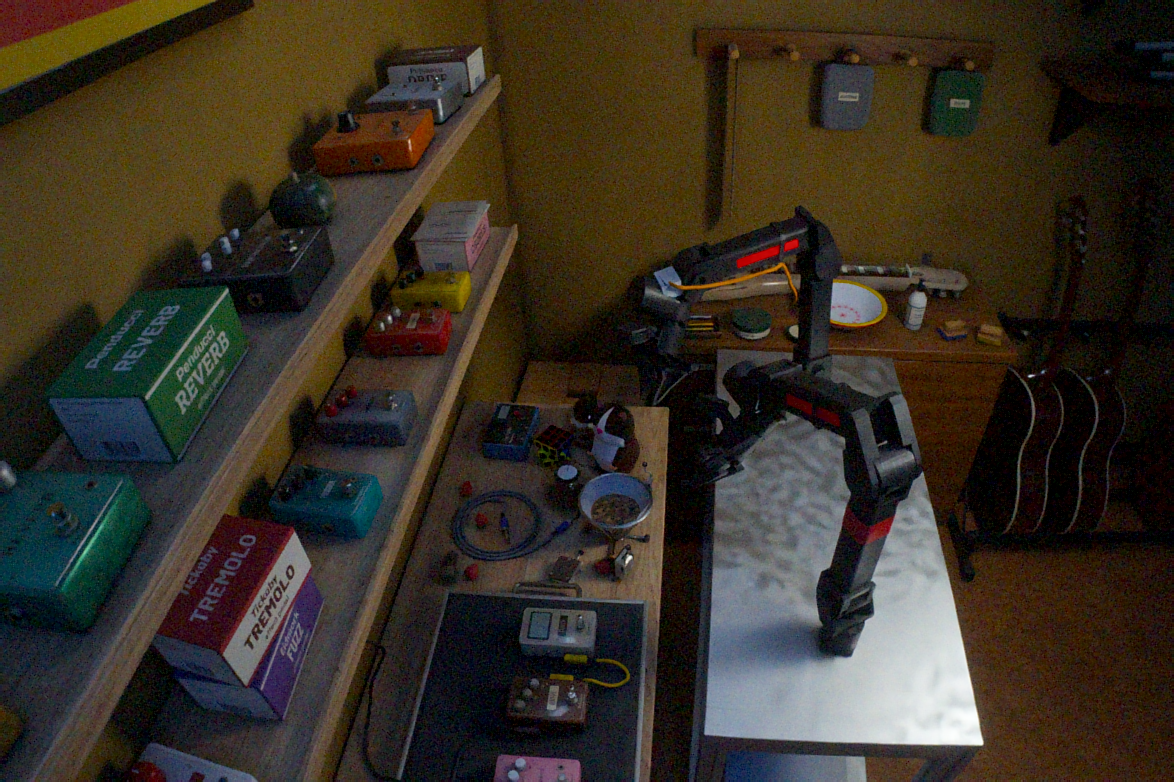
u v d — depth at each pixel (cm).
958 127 167.3
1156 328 182.1
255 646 57.4
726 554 125.0
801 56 167.9
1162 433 199.7
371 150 83.9
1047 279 196.5
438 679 106.8
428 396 96.2
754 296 191.6
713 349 176.7
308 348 57.6
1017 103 167.2
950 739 93.9
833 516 129.7
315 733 58.8
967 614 195.5
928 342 171.6
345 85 98.9
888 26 161.4
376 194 80.6
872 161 183.7
